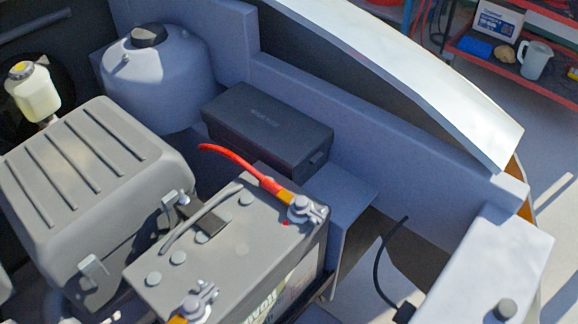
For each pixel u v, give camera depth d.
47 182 0.468
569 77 1.649
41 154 0.503
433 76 0.483
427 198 0.522
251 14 0.567
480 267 0.390
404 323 0.445
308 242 0.492
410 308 0.453
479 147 0.427
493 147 0.431
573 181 1.424
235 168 0.662
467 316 0.354
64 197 0.448
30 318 0.549
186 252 0.452
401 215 0.582
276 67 0.592
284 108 0.606
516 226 0.423
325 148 0.580
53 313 0.467
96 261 0.433
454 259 0.399
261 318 0.501
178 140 0.769
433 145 0.475
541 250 0.399
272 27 0.768
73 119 0.551
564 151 1.540
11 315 0.551
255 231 0.471
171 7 0.674
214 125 0.610
